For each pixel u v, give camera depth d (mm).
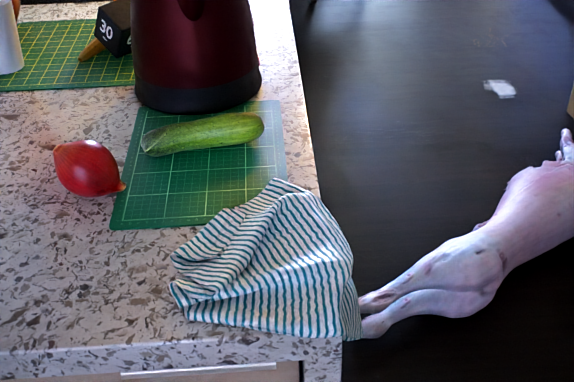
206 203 826
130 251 761
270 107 1019
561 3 3786
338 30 3547
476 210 2272
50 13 1365
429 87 3002
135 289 711
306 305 676
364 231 2196
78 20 1325
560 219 1981
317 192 844
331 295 674
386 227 2210
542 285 1976
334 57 3278
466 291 1791
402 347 1798
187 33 940
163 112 1011
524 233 1920
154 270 734
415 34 3481
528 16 3643
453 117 2781
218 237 761
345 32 3524
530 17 3631
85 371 668
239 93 1019
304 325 651
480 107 2844
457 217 2244
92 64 1159
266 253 737
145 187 856
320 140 2659
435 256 1816
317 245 737
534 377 1709
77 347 649
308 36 3492
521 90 2959
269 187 834
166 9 927
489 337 1820
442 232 2183
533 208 1972
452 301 1831
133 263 744
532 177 2084
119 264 743
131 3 975
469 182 2405
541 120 2745
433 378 1714
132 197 840
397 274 2028
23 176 889
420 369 1738
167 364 670
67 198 846
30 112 1030
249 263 734
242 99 1025
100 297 702
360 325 729
